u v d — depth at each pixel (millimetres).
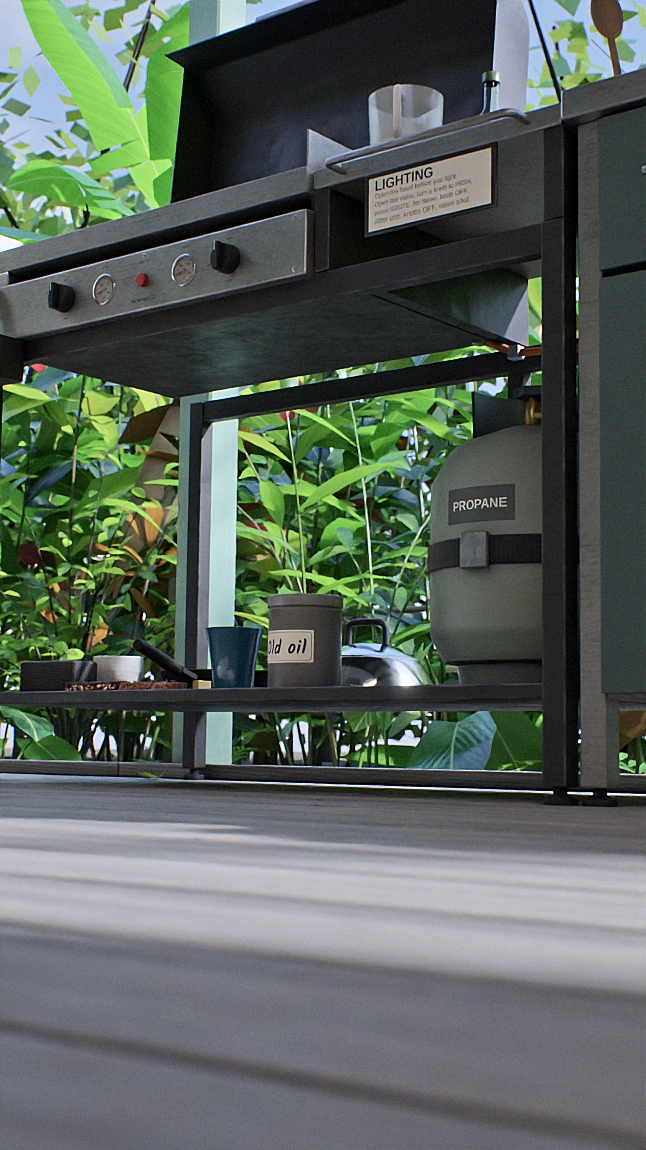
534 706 2321
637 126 1936
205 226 2412
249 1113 297
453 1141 278
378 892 747
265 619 4888
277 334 2592
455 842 1147
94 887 755
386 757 4980
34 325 2597
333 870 884
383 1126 288
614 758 1918
